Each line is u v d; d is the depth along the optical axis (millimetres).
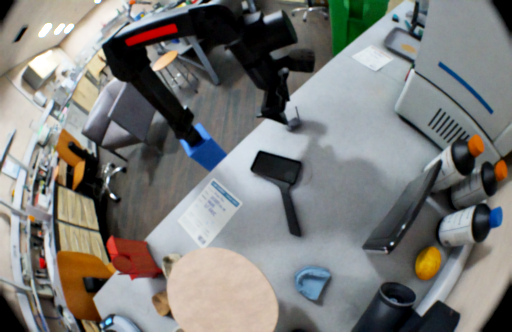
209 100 1822
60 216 815
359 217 309
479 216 103
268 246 337
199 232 389
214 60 2190
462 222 145
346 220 315
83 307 299
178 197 1418
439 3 81
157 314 310
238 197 402
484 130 130
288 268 307
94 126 1337
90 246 946
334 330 215
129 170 1763
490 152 125
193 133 584
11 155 587
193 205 423
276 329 249
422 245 230
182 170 1524
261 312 185
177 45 2405
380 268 248
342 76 468
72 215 947
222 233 375
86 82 3023
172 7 2026
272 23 212
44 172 1127
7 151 446
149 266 340
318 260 298
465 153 147
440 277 166
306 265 300
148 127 1486
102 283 479
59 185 1003
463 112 173
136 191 1595
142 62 329
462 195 185
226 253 237
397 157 329
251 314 186
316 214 339
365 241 284
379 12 864
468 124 170
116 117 1119
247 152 445
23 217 582
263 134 455
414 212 173
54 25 1347
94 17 3436
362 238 289
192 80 2115
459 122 193
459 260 142
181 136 547
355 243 289
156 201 1467
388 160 334
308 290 257
